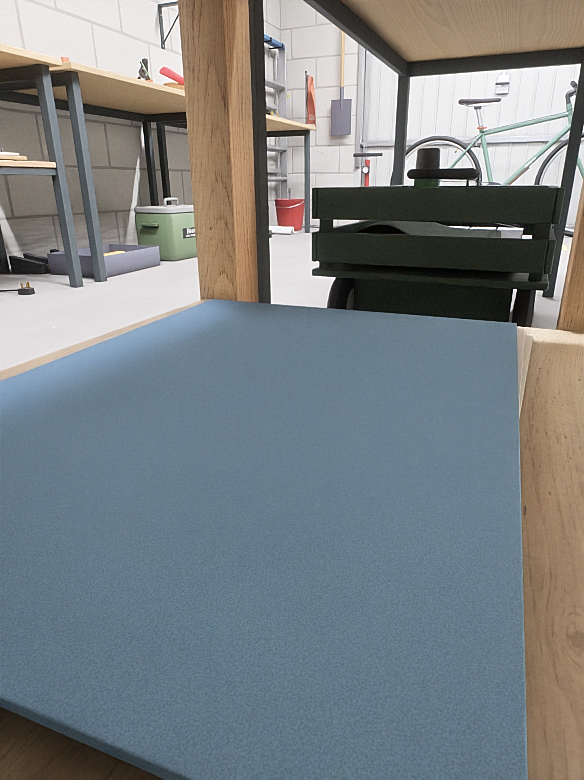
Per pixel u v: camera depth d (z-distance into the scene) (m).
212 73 0.696
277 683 0.169
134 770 0.161
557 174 4.024
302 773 0.143
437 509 0.258
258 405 0.380
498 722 0.156
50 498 0.268
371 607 0.199
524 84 3.914
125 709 0.160
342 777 0.142
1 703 0.166
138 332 0.567
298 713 0.159
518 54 1.599
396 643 0.183
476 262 0.967
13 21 2.246
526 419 0.398
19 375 0.441
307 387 0.413
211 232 0.778
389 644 0.183
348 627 0.190
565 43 1.491
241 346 0.517
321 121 4.529
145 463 0.302
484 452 0.312
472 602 0.201
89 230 2.031
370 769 0.144
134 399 0.391
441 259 0.989
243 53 0.719
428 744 0.150
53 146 1.805
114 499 0.267
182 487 0.278
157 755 0.147
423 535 0.239
